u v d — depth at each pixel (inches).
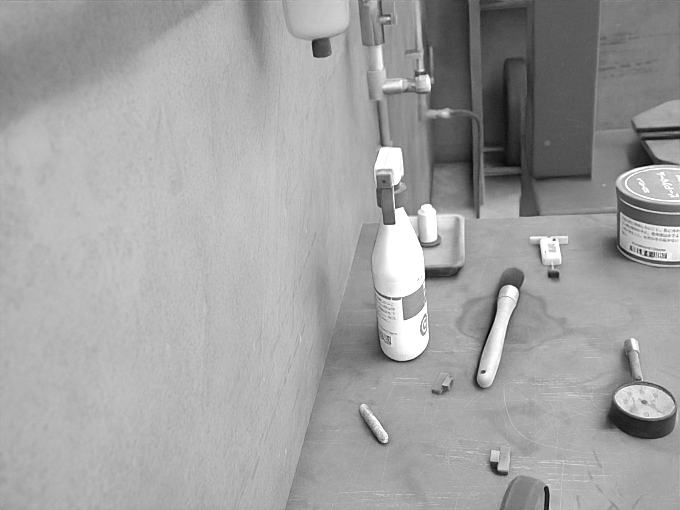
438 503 26.80
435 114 87.48
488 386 32.09
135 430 15.70
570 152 65.42
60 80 13.23
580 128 64.24
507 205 121.22
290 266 29.30
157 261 17.05
